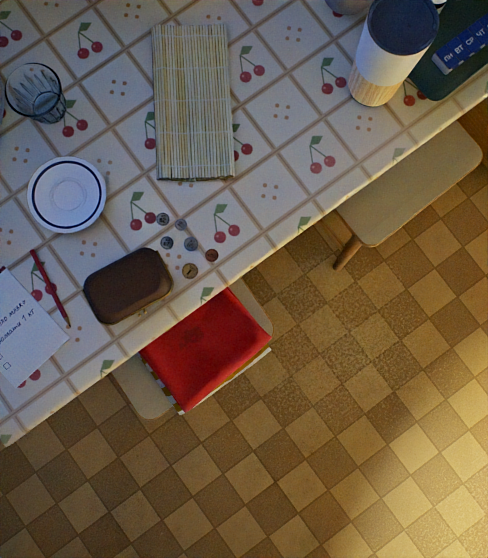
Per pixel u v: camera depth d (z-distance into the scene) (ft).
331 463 5.141
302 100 2.956
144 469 5.132
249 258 2.865
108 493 5.108
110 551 5.054
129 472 5.129
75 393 2.794
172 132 2.908
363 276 5.327
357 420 5.182
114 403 5.195
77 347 2.814
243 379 5.221
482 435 5.170
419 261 5.343
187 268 2.852
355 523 5.084
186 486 5.116
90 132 2.934
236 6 3.012
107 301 2.741
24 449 5.149
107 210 2.890
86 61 2.977
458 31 2.988
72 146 2.926
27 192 2.849
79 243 2.871
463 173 3.923
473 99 2.958
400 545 5.064
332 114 2.947
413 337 5.265
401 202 3.900
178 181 2.907
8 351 2.795
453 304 5.300
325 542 5.066
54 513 5.089
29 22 2.999
